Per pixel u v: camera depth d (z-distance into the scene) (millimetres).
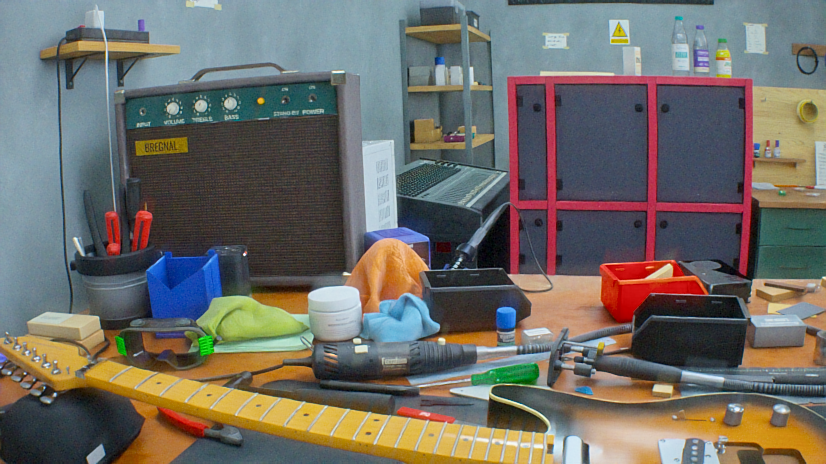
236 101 1197
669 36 4023
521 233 2303
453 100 4582
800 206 1979
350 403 733
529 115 2212
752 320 851
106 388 590
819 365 741
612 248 2211
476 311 991
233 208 1237
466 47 3496
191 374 864
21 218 1145
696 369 783
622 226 2186
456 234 2395
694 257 2123
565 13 4215
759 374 739
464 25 3474
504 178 3159
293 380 839
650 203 2132
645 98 2075
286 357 926
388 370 831
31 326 943
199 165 1225
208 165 1224
